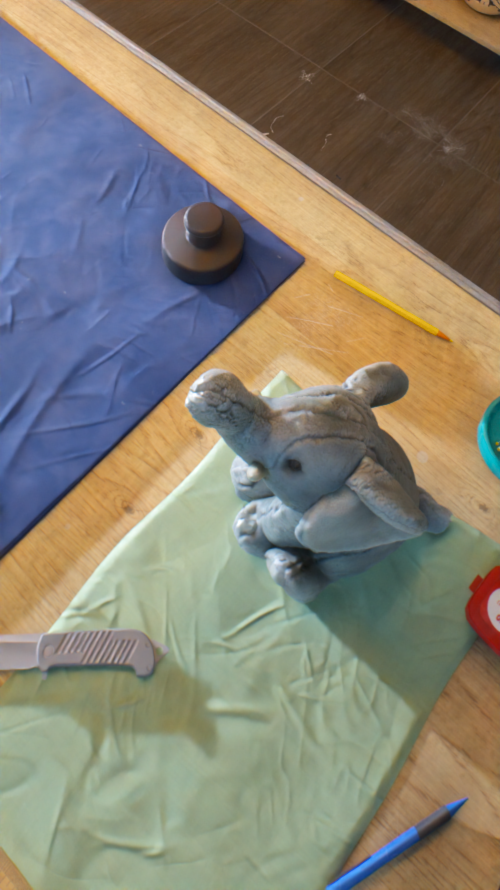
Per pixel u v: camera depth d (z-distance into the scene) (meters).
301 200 1.090
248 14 2.676
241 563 0.781
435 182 2.278
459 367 0.951
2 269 0.957
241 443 0.663
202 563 0.777
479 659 0.751
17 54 1.202
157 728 0.687
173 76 1.219
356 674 0.731
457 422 0.905
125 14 2.601
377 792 0.676
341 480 0.663
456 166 2.329
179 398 0.885
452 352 0.963
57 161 1.076
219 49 2.543
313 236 1.052
